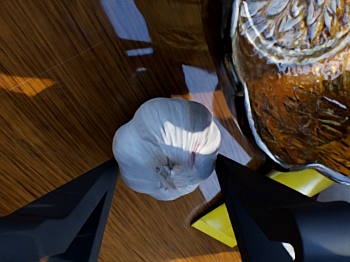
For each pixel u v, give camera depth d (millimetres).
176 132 110
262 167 188
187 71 136
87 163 146
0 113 121
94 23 114
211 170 125
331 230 68
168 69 133
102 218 115
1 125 123
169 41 126
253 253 104
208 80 142
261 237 109
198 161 115
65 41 114
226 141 167
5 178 137
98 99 130
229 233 209
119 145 117
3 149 129
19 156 133
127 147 115
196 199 185
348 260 68
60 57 116
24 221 69
